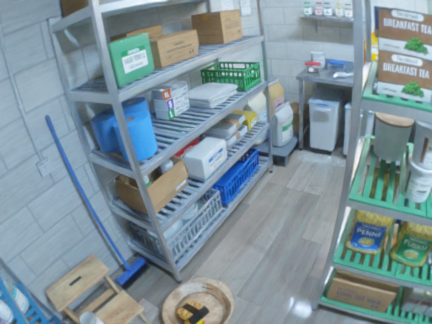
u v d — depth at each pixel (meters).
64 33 1.241
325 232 1.990
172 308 1.554
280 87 3.214
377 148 1.116
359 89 0.731
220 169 1.940
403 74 0.663
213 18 1.779
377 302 1.138
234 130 2.152
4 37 0.949
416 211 0.800
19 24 0.996
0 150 1.078
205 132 2.138
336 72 2.621
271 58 3.303
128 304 1.390
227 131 2.039
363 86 0.809
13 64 1.040
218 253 1.985
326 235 1.962
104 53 0.987
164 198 1.657
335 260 1.148
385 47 0.668
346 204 0.963
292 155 2.994
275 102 3.107
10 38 0.980
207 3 2.181
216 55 1.616
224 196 2.151
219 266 1.877
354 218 1.094
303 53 3.027
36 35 1.103
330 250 1.120
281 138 2.841
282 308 1.505
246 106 2.767
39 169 1.271
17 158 1.174
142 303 1.647
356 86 0.732
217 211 2.107
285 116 2.770
